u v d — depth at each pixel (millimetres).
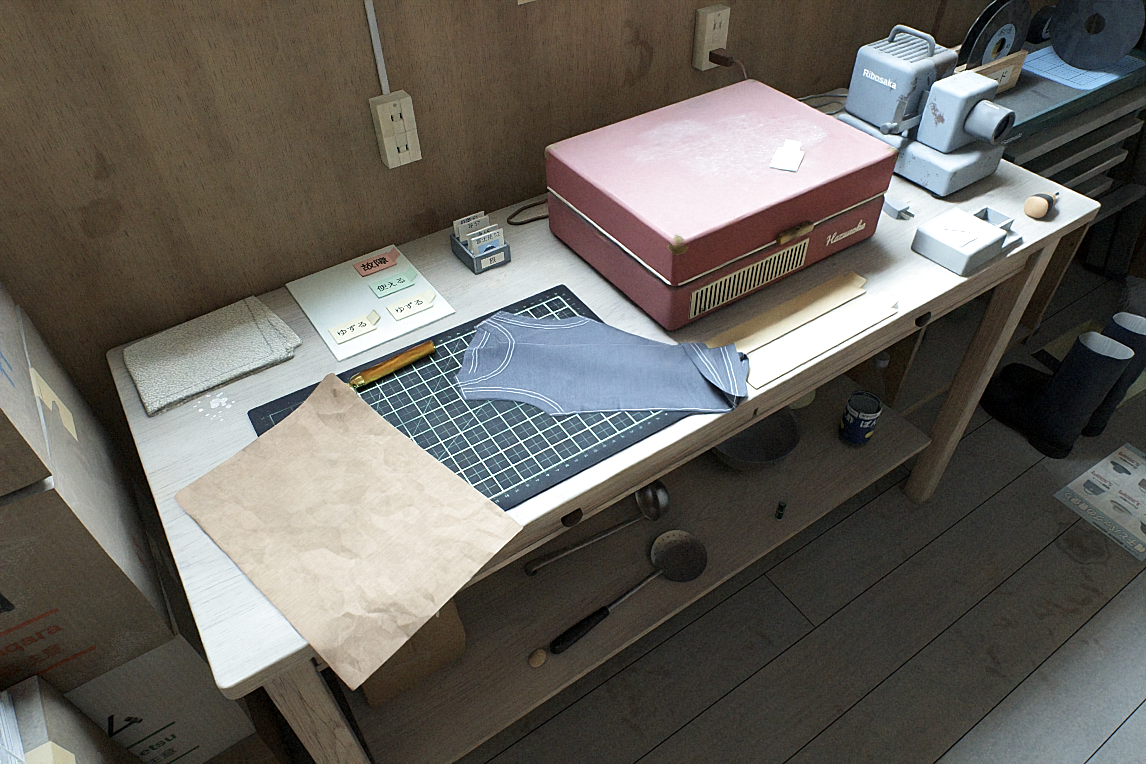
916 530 1710
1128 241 2252
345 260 1146
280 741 1301
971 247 1078
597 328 1016
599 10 1145
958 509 1749
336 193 1075
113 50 830
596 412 908
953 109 1181
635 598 1377
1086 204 1228
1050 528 1709
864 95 1287
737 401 898
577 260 1136
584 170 1028
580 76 1194
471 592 1390
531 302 1062
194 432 899
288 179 1024
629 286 1034
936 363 2015
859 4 1461
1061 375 1752
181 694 971
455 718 1229
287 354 985
